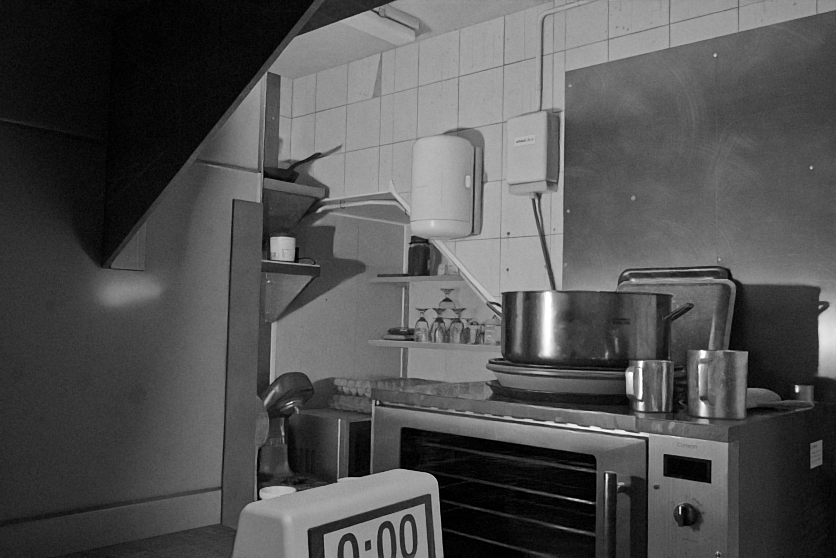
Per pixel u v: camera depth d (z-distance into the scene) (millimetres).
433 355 3826
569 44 2513
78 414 414
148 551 411
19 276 393
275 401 3010
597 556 1520
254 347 497
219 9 358
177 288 459
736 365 1472
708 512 1380
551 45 2560
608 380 1691
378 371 3844
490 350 3284
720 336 2033
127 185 407
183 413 460
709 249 2165
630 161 2343
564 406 1634
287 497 256
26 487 393
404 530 279
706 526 1381
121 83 418
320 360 3567
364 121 3147
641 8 2349
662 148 2276
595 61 2446
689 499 1404
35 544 396
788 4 2061
